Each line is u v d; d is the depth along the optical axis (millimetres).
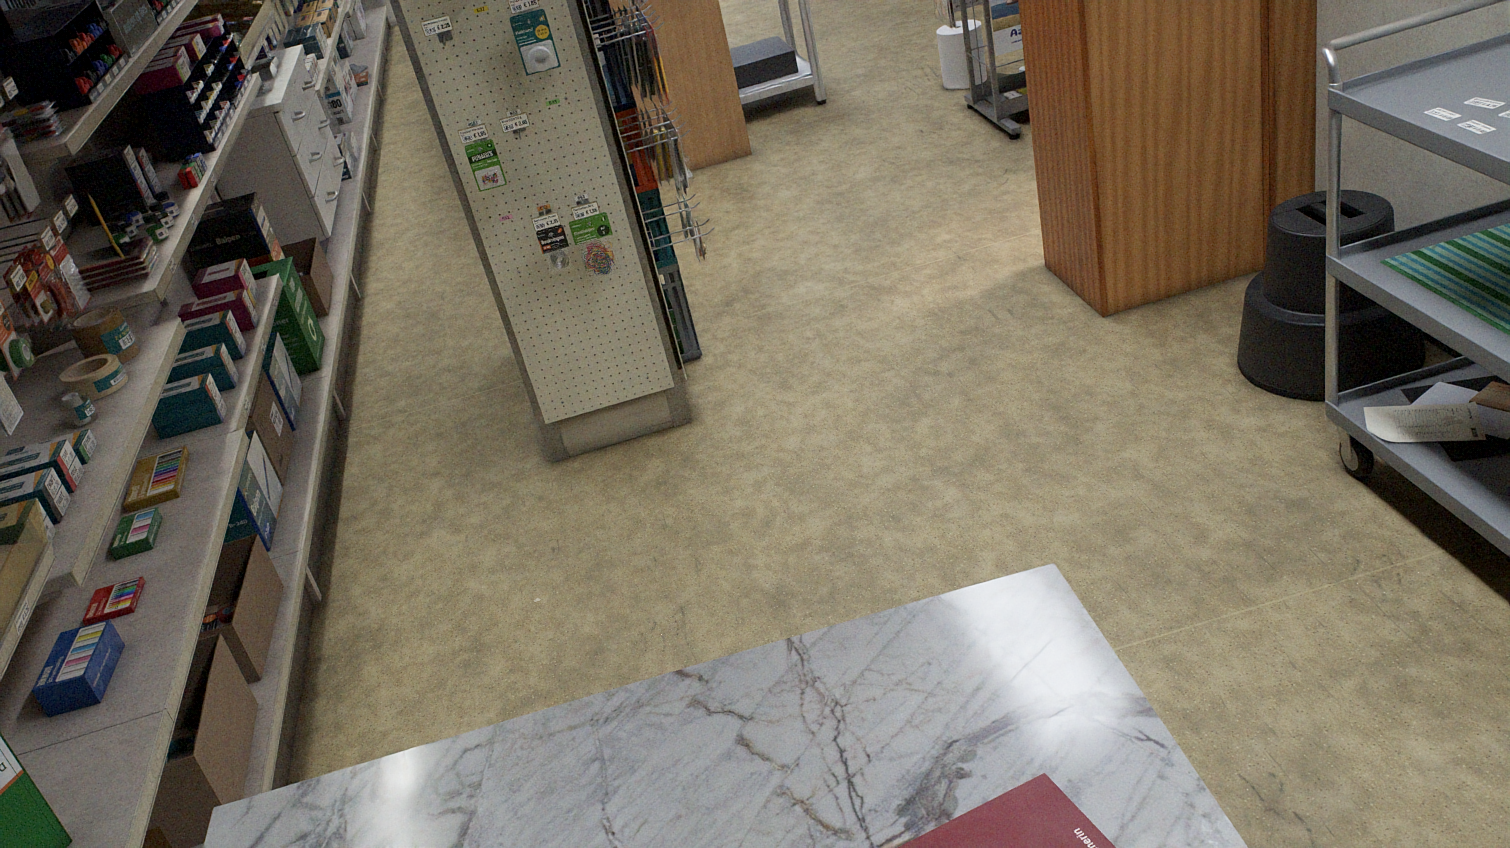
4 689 2473
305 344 4295
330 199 5299
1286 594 2725
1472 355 2420
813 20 7441
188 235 3387
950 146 5314
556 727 1632
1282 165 3754
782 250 4794
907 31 6842
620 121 4024
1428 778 2280
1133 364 3605
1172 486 3109
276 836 1580
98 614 2598
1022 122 5363
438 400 4341
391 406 4377
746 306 4454
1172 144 3656
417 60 3250
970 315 4050
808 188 5265
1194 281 3872
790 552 3204
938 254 4475
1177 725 2489
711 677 1647
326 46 6610
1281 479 3047
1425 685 2451
